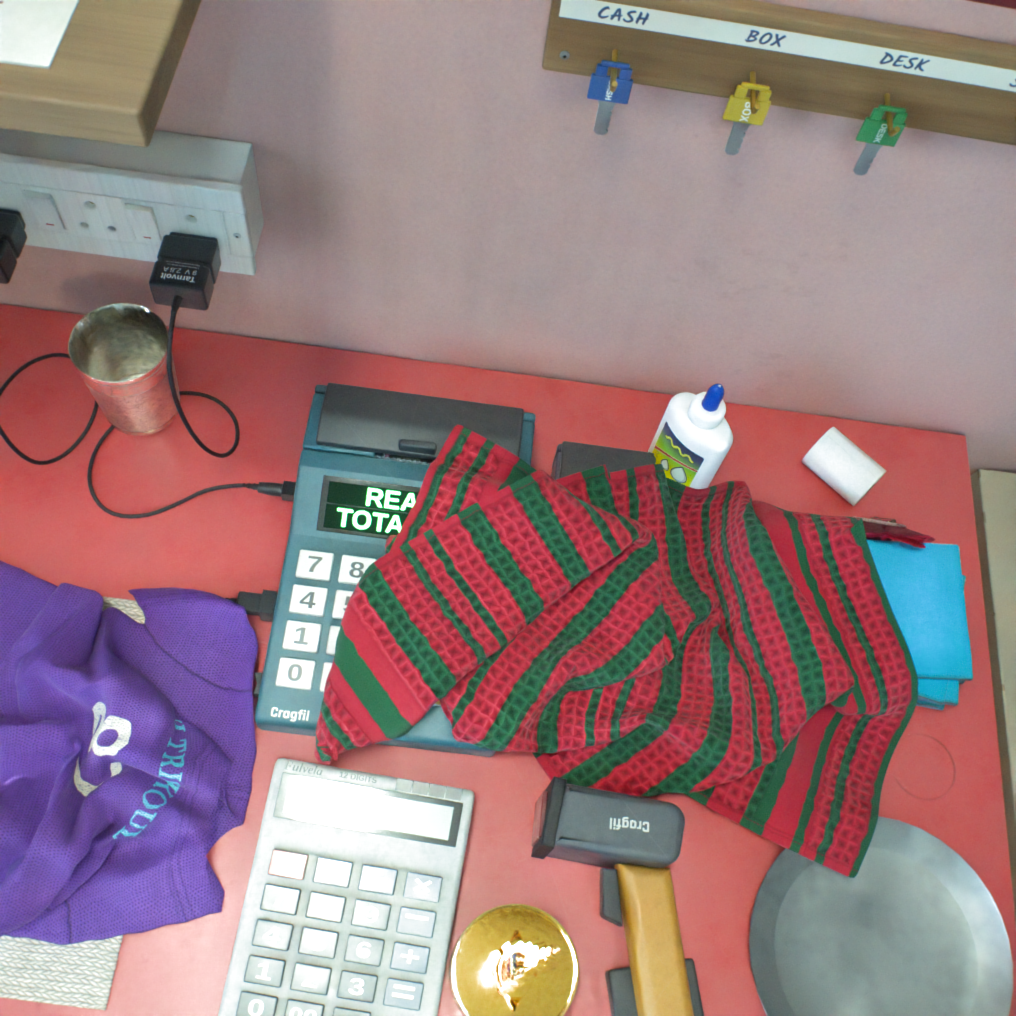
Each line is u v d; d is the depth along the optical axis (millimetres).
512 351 913
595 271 810
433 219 775
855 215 732
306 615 781
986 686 851
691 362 904
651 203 740
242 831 740
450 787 736
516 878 747
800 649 782
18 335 898
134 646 783
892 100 625
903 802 801
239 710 772
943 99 621
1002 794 812
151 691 744
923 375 890
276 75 668
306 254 822
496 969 678
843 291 804
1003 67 597
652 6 584
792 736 772
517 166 720
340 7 619
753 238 762
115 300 897
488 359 927
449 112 683
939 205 716
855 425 951
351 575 789
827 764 802
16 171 696
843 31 587
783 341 866
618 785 771
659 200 737
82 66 377
